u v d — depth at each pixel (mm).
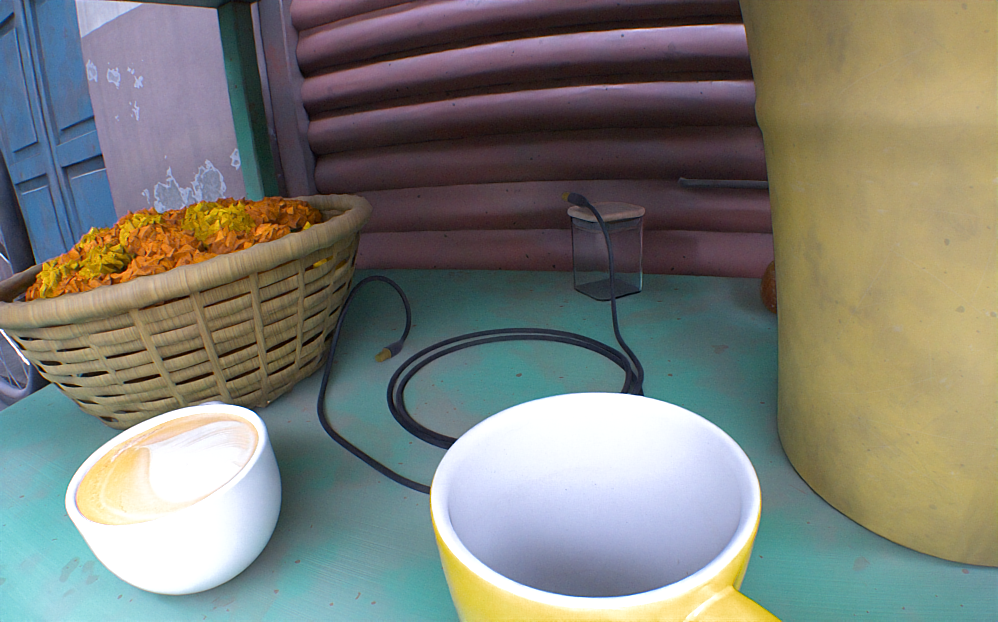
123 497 201
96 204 1204
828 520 233
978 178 129
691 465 157
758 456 290
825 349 218
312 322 388
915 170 148
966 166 131
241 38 666
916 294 163
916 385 174
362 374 443
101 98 925
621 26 638
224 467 222
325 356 462
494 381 412
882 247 171
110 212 1192
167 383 318
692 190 694
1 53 1142
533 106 710
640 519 181
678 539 169
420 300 612
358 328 546
